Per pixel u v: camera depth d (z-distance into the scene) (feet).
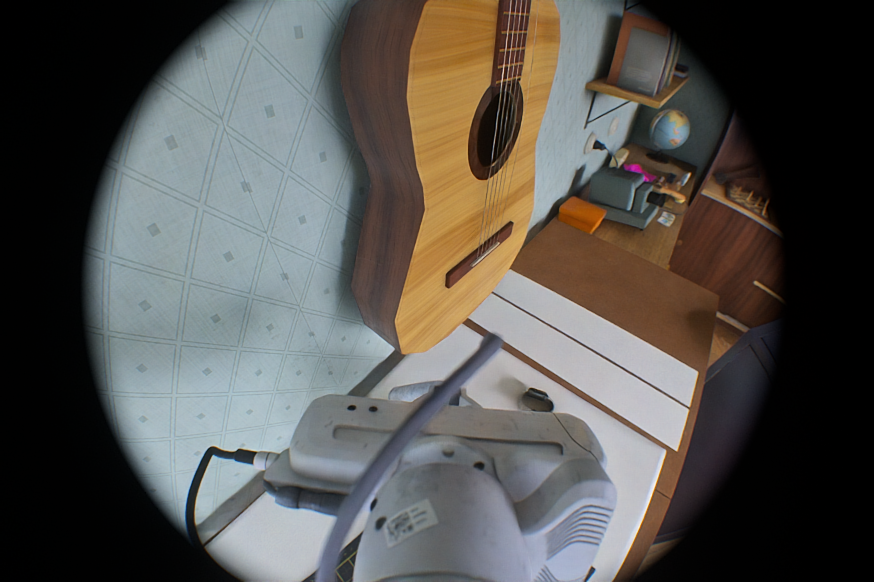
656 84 2.336
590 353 2.209
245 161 0.863
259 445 1.550
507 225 1.606
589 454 0.536
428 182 0.947
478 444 0.609
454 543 0.321
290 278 1.213
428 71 0.725
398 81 0.723
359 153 1.175
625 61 2.393
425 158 0.882
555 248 3.065
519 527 0.397
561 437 0.628
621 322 2.417
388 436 0.616
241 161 0.854
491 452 0.586
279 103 0.852
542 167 2.771
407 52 0.671
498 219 1.511
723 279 5.149
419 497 0.389
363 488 0.235
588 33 2.167
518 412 0.721
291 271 1.201
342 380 1.894
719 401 2.324
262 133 0.860
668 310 2.510
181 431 1.107
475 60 0.830
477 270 1.624
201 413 1.155
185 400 1.067
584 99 2.785
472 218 1.291
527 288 2.662
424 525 0.344
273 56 0.766
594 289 2.673
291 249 1.151
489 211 1.387
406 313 1.246
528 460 0.507
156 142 0.653
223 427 1.287
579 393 1.997
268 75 0.785
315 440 0.568
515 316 2.443
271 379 1.398
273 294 1.184
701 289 2.696
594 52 2.436
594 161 4.295
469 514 0.361
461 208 1.180
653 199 3.221
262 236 1.030
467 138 0.990
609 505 0.373
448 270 1.354
